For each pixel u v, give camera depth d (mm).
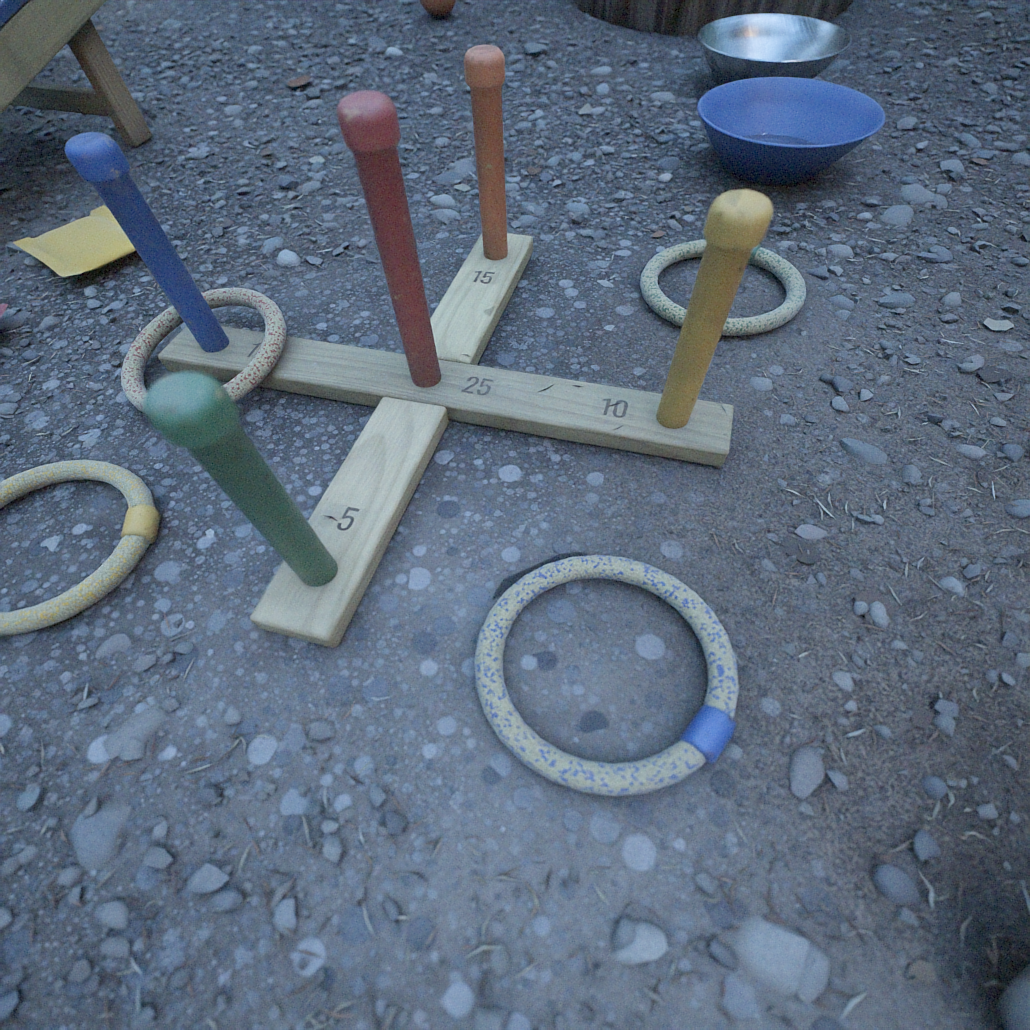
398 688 303
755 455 384
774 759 276
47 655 320
